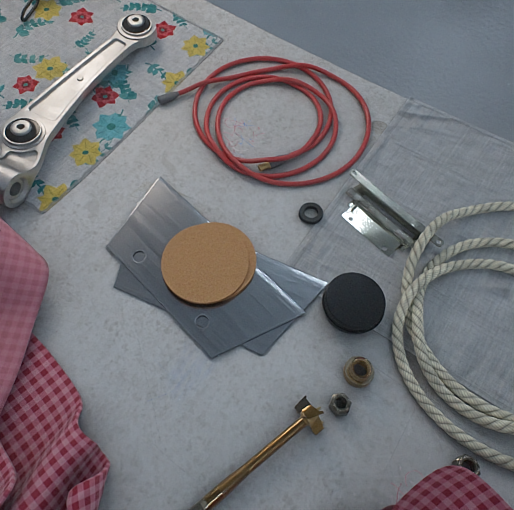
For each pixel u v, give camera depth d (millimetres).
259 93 788
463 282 645
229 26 855
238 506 526
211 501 514
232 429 558
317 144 744
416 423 567
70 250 655
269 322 610
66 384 574
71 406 560
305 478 539
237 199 697
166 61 814
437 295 635
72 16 854
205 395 574
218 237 651
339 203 696
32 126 698
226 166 723
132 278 636
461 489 477
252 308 618
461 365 596
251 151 736
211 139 729
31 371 578
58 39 829
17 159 686
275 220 683
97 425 558
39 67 800
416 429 564
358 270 649
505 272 647
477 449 548
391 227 669
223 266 632
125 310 619
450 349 604
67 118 731
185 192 701
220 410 567
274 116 768
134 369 586
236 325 608
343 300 602
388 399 577
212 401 571
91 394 573
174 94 770
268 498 530
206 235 652
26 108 724
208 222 674
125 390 575
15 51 813
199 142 742
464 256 662
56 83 748
